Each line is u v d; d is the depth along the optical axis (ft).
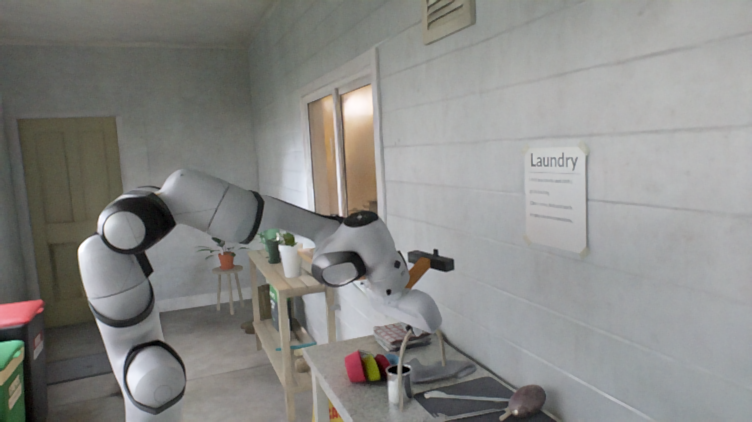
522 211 4.464
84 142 16.279
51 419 10.509
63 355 13.996
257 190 18.363
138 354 3.399
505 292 4.822
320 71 9.821
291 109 12.408
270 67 14.359
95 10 12.789
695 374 3.068
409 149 6.469
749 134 2.659
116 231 2.968
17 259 15.450
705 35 2.826
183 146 17.338
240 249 18.325
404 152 6.616
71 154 16.167
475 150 5.067
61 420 10.446
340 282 3.451
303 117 11.349
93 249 3.182
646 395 3.416
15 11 12.519
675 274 3.131
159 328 3.608
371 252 3.384
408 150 6.499
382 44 6.956
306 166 11.463
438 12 5.433
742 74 2.663
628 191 3.401
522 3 4.216
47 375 12.668
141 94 16.737
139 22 14.119
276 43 13.341
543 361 4.389
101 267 3.183
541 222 4.224
